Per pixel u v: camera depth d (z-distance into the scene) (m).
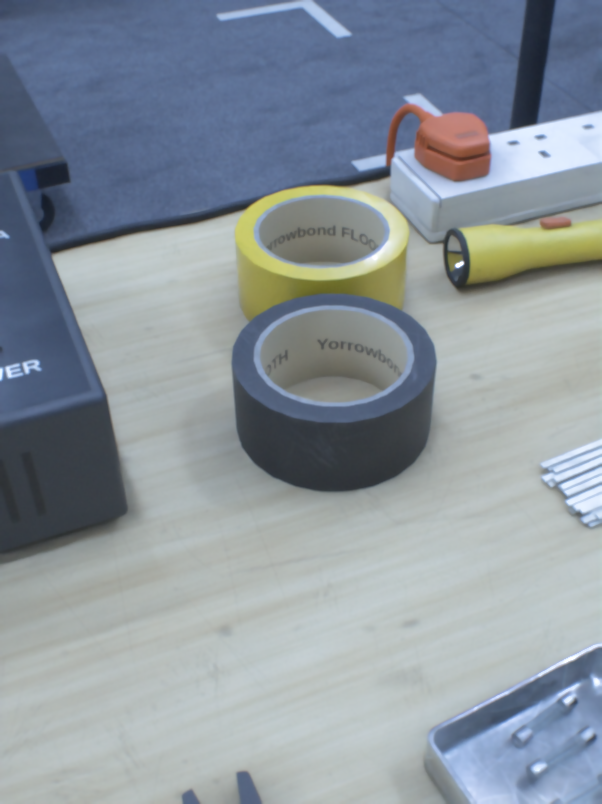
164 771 0.398
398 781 0.393
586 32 3.061
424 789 0.390
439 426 0.543
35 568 0.475
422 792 0.389
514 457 0.525
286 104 2.722
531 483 0.511
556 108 2.681
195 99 2.754
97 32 3.118
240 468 0.522
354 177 0.733
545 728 0.407
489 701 0.394
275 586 0.465
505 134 0.717
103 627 0.449
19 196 0.565
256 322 0.536
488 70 2.866
